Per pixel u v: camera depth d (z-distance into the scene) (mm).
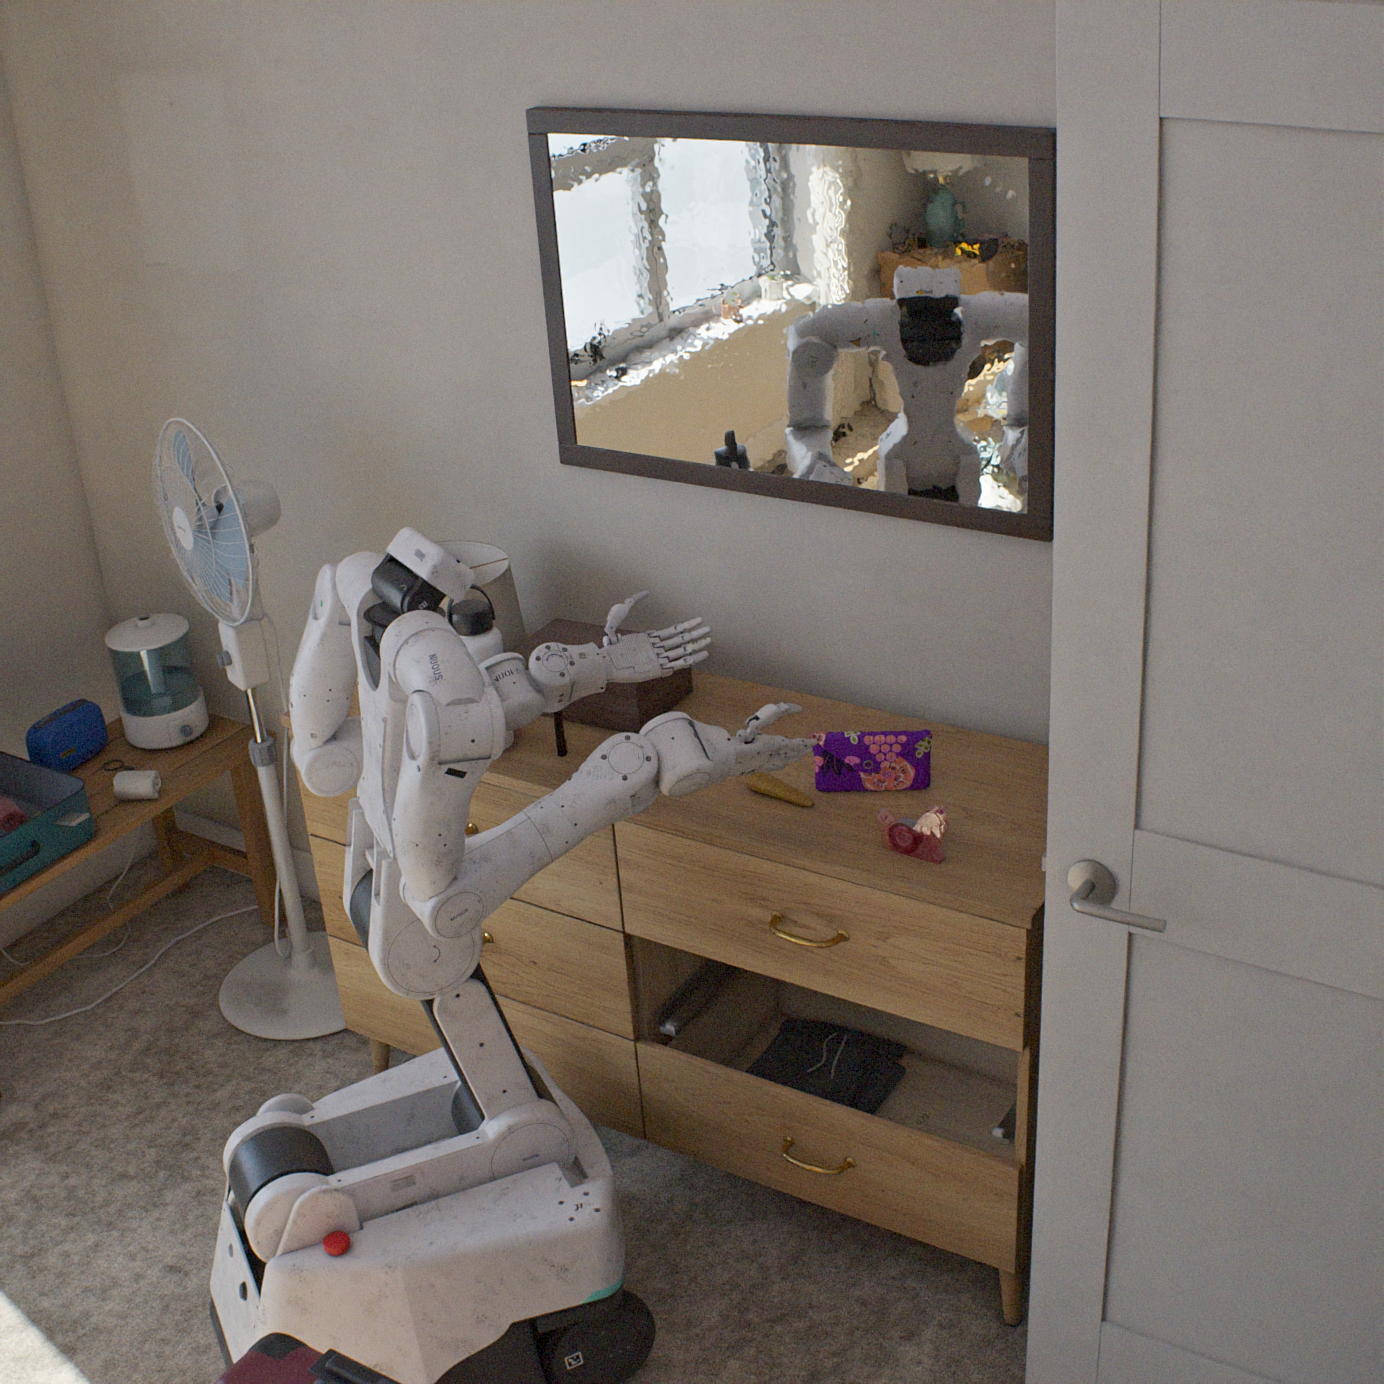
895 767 2840
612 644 2934
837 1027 3313
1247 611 2057
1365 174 1783
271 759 3661
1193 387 1983
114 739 4016
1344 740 2053
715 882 2831
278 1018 3787
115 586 4186
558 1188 2760
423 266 3294
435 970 2608
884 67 2662
